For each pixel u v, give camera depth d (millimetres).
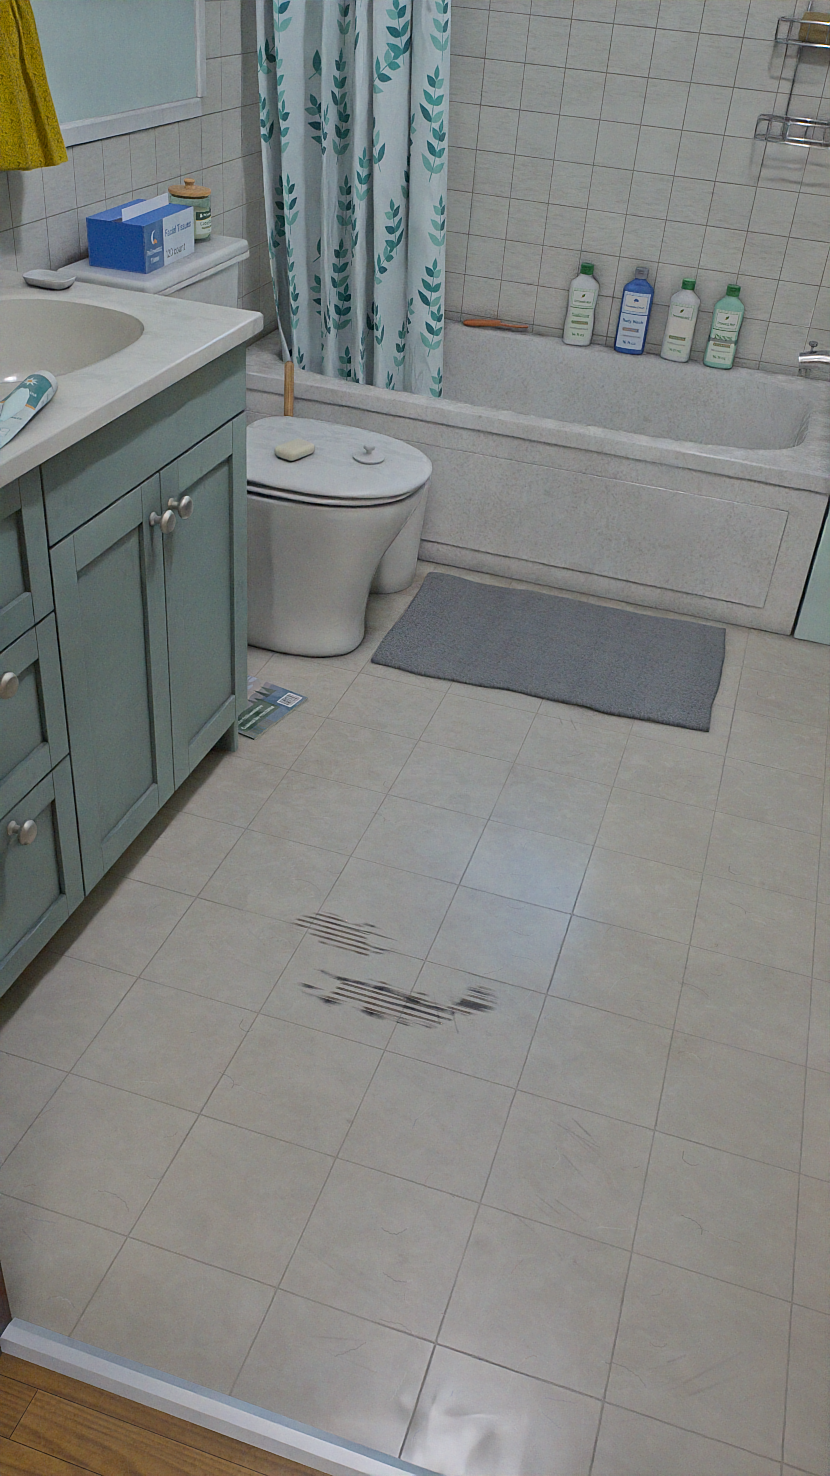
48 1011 1802
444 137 2729
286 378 2847
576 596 3062
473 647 2793
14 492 1431
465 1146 1660
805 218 3165
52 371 1949
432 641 2802
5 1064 1715
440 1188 1602
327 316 2983
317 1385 1377
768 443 3343
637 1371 1419
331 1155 1632
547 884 2129
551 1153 1662
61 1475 1279
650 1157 1669
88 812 1802
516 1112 1715
